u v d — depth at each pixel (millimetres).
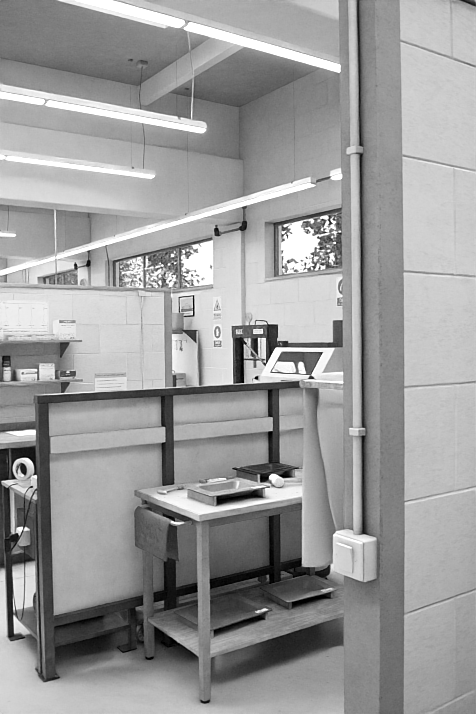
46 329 5785
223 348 8818
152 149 7671
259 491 3339
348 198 1528
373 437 1483
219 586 3850
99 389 6059
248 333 7560
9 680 3289
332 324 6720
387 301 1476
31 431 5510
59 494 3364
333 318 7145
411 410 1531
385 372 1475
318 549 1770
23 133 6861
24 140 6868
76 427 3409
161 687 3222
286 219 7907
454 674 1636
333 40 3247
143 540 3295
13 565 5019
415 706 1557
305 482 1759
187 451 3767
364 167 1485
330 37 3214
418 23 1531
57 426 3355
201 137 8130
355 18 1477
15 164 6822
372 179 1467
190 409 3774
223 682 3266
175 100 7927
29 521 3402
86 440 3396
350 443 1541
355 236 1488
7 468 4972
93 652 3596
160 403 3670
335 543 1522
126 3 3417
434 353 1572
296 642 3696
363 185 1489
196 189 7998
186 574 3773
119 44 6550
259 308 8178
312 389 1759
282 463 4136
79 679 3302
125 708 3034
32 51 6664
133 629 3624
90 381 6016
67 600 3392
